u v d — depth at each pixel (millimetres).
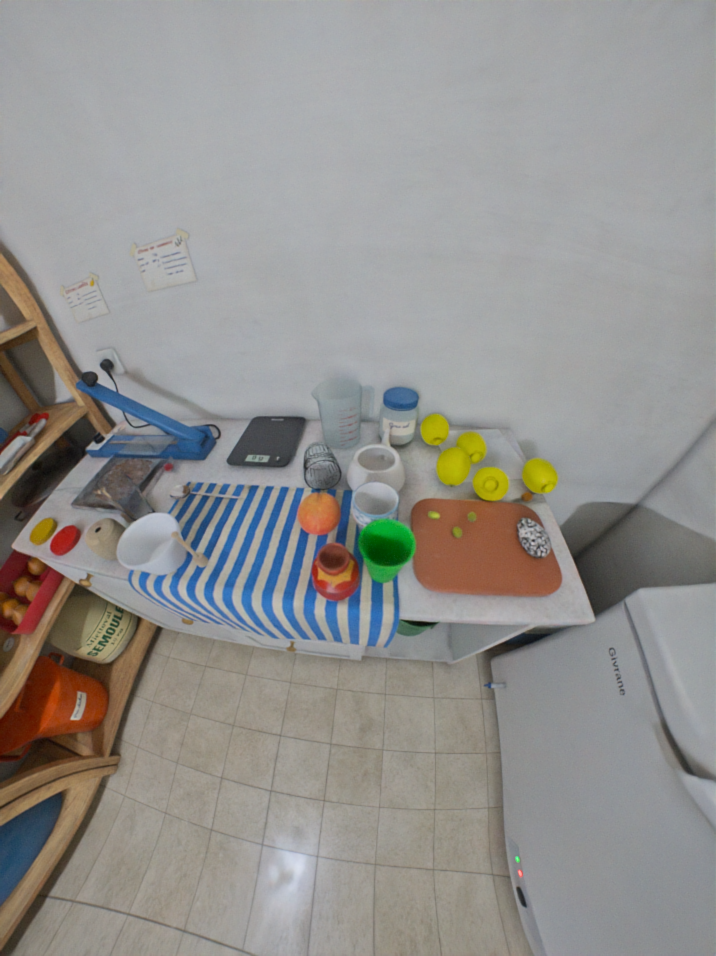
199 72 265
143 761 784
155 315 581
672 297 399
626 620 437
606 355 539
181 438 650
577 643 565
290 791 766
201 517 551
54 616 638
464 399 690
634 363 534
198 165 342
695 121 264
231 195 392
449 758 825
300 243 461
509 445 686
